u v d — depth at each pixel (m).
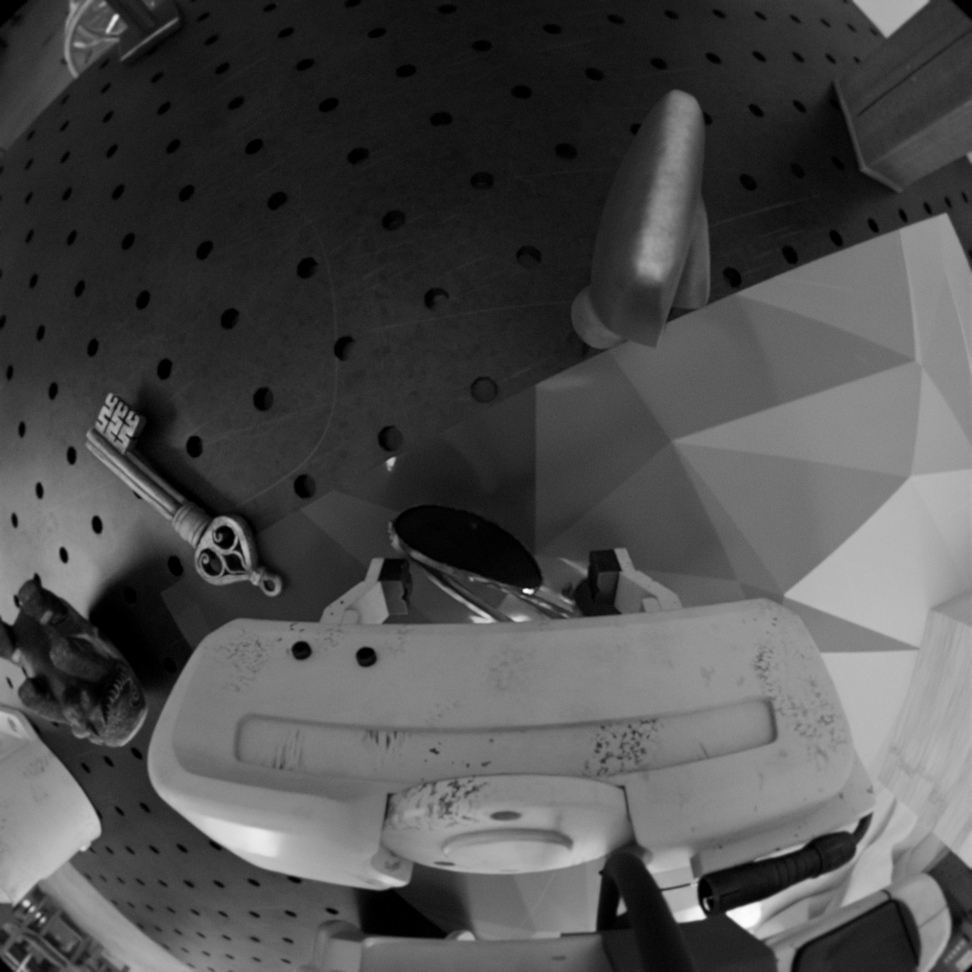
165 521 0.211
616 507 0.213
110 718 0.169
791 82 0.181
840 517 0.216
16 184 0.174
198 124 0.181
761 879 0.063
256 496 0.210
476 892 0.245
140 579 0.215
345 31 0.176
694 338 0.203
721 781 0.079
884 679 0.232
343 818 0.072
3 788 0.165
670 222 0.080
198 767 0.079
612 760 0.091
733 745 0.089
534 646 0.122
